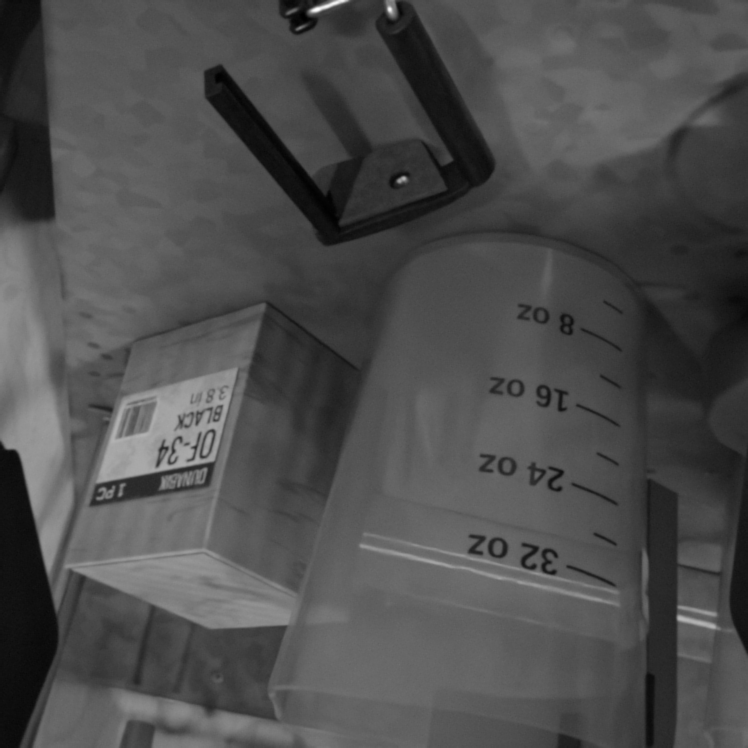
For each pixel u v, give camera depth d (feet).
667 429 1.589
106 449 1.511
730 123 1.023
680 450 1.642
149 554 1.341
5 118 2.558
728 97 0.994
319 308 1.442
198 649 2.246
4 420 2.383
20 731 0.401
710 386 1.327
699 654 2.290
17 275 2.539
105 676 2.181
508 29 0.964
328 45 1.016
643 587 1.117
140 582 1.451
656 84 0.994
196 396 1.436
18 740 0.399
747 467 0.416
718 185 1.102
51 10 1.033
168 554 1.320
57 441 2.390
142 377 1.548
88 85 1.120
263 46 1.031
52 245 2.594
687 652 2.286
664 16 0.924
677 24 0.930
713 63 0.961
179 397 1.460
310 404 1.478
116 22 1.034
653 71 0.981
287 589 1.379
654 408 1.539
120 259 1.412
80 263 1.437
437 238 1.260
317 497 1.455
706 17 0.918
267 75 1.065
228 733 2.210
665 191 1.123
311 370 1.493
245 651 2.266
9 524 0.399
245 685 2.236
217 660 2.245
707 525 1.880
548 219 1.196
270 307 1.448
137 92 1.118
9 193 2.627
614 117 1.040
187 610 1.543
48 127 2.733
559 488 1.070
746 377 1.257
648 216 1.164
